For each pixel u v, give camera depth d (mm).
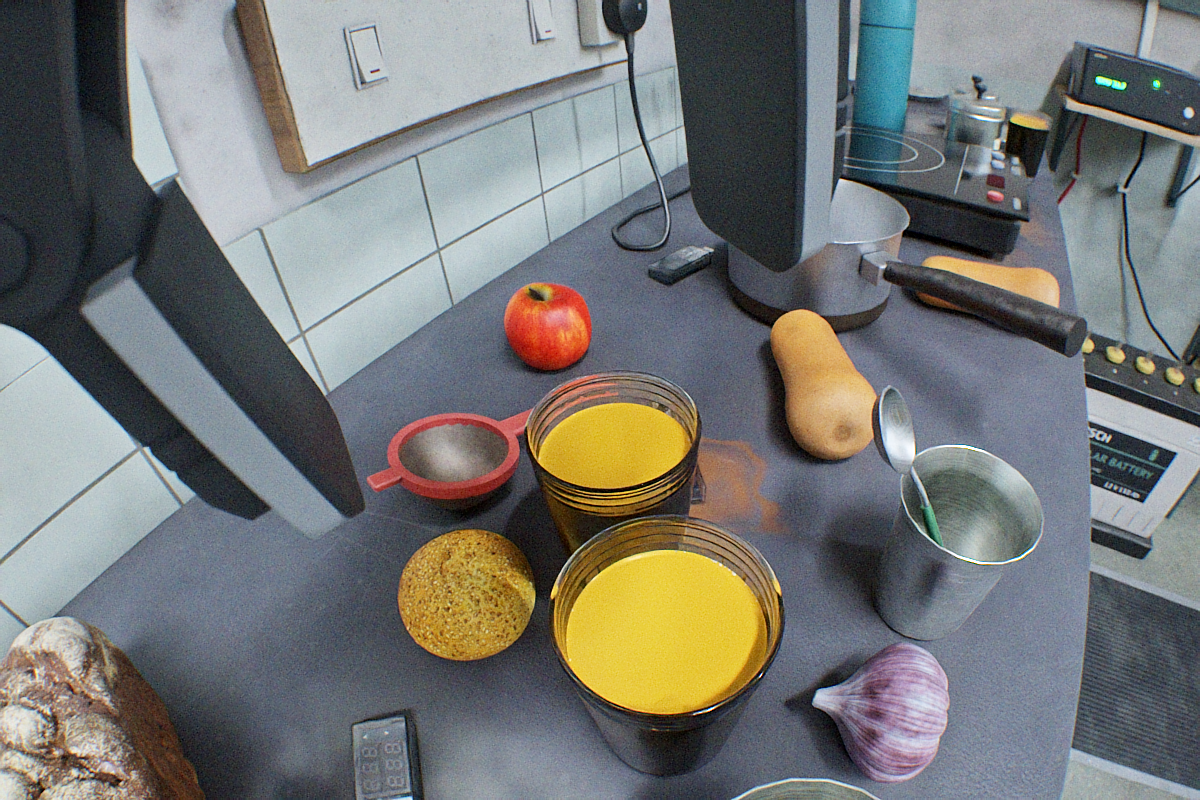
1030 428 354
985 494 244
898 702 183
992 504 242
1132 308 1301
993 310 303
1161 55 914
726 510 330
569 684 255
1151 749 741
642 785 215
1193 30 826
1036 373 399
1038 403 373
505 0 418
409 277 486
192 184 312
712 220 84
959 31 1205
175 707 239
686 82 70
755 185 70
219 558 321
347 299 439
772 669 252
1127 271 1261
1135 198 1149
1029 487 221
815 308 439
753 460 358
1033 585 263
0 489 238
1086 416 356
